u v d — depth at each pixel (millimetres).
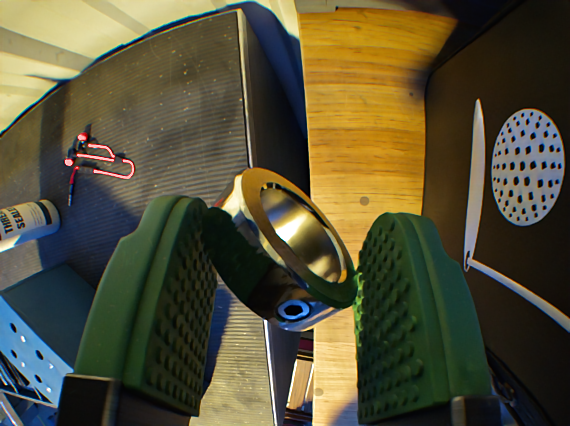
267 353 315
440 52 111
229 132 190
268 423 375
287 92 384
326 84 155
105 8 78
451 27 91
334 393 326
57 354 223
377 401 60
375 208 208
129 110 180
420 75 131
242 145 196
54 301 249
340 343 287
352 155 187
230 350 318
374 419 61
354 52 132
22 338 223
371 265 68
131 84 163
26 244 280
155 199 51
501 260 96
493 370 111
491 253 104
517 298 87
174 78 161
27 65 92
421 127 160
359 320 76
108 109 179
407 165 182
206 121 186
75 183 228
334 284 62
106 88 164
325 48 134
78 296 278
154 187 226
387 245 56
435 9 73
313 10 108
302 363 1077
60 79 143
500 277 99
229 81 162
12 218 185
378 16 103
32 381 265
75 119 183
